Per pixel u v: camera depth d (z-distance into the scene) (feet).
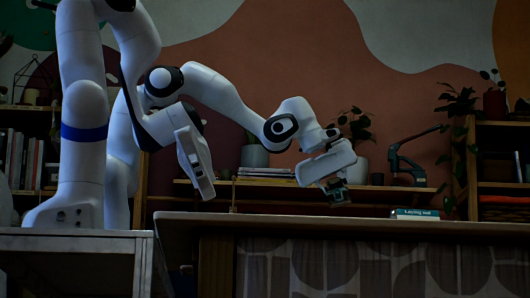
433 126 17.227
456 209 16.666
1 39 17.223
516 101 16.662
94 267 9.383
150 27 9.451
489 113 16.225
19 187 15.542
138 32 9.381
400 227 9.226
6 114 16.003
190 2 17.561
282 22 17.556
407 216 12.070
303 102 11.198
